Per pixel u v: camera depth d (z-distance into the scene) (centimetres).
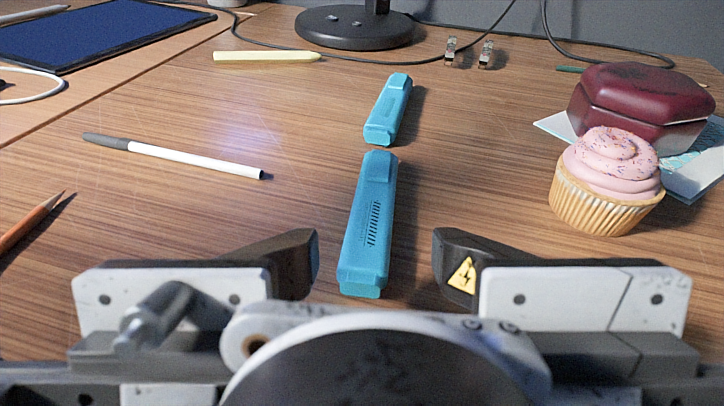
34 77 37.5
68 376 7.9
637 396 7.2
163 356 7.7
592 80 32.0
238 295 8.3
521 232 24.1
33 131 30.6
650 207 22.4
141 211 23.8
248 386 5.1
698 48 54.5
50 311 18.2
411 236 23.3
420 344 5.1
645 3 52.9
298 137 31.5
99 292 8.3
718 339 18.9
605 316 8.2
